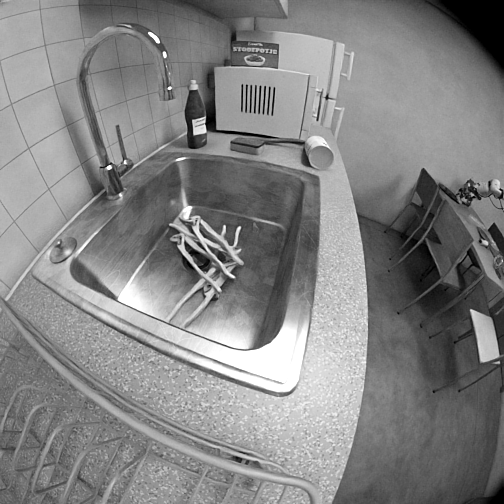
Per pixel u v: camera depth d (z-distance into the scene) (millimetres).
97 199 435
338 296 268
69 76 217
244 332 419
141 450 150
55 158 297
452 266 689
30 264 321
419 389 820
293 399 195
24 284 297
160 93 214
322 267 298
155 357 229
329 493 122
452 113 538
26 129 206
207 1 295
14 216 257
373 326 1131
